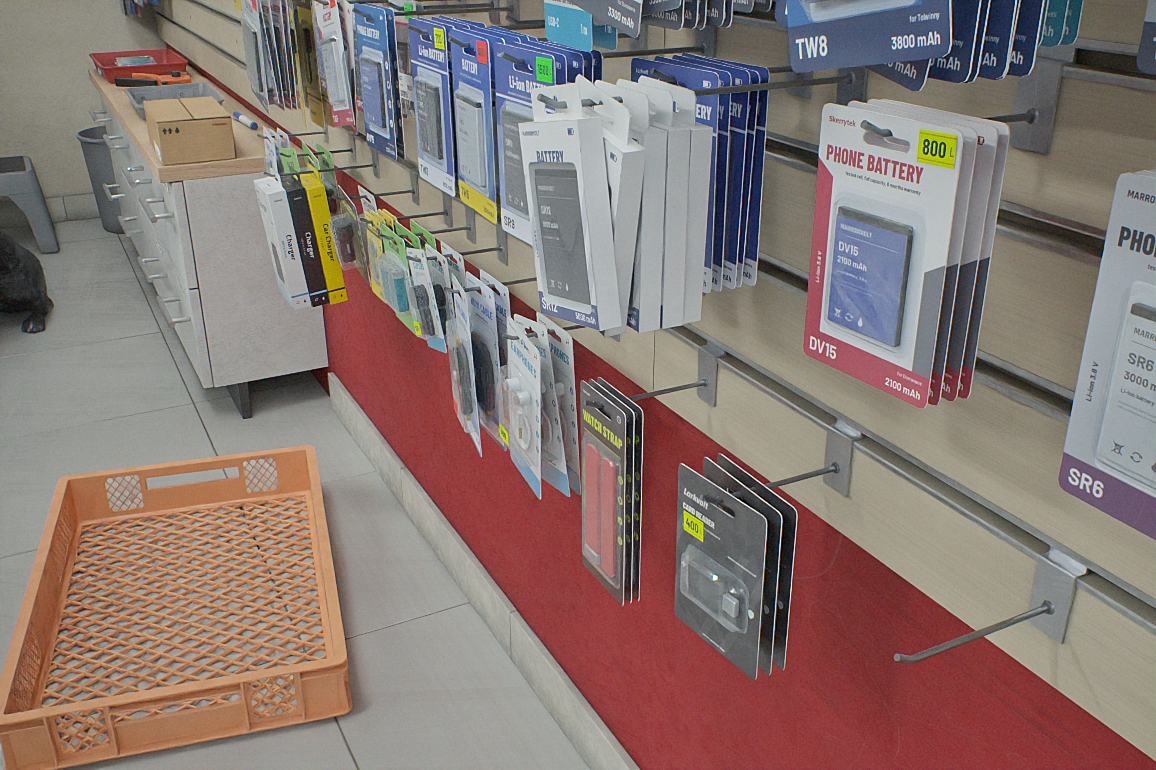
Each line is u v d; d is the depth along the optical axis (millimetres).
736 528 695
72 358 2458
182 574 1662
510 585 1464
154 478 1950
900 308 519
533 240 634
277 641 1524
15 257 2586
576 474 1010
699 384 868
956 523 652
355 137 1648
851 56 381
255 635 1529
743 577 702
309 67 1493
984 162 488
